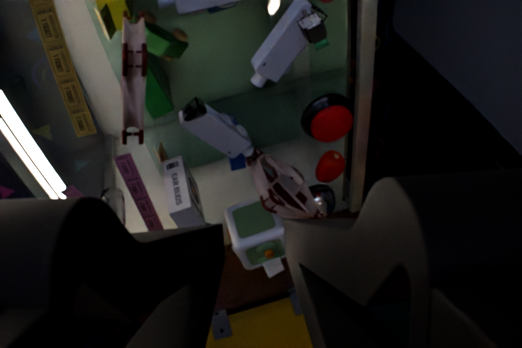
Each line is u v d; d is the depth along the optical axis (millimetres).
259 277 998
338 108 621
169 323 76
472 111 2221
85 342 2979
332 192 802
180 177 608
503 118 1132
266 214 727
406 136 2216
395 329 1963
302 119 647
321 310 77
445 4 1252
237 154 636
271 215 724
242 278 979
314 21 476
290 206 615
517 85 1039
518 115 1065
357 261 50
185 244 73
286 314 1075
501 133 1157
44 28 431
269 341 1029
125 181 645
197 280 87
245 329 1059
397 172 2440
